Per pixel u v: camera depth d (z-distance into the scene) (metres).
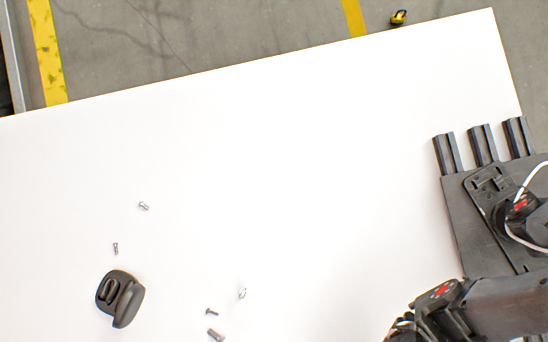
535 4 1.742
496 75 0.839
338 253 0.805
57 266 0.805
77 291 0.800
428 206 0.814
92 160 0.826
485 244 0.770
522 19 1.735
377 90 0.837
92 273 0.804
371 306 0.795
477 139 0.796
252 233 0.810
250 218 0.813
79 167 0.824
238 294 0.798
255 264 0.804
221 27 1.738
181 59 1.724
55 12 1.747
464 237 0.771
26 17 1.746
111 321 0.794
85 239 0.810
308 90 0.838
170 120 0.833
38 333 0.793
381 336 0.789
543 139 1.684
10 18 1.696
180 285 0.801
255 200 0.816
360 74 0.841
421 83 0.838
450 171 0.790
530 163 0.785
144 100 0.837
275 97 0.837
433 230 0.809
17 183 0.822
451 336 0.553
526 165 0.784
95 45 1.732
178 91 0.839
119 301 0.776
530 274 0.478
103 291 0.778
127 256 0.806
